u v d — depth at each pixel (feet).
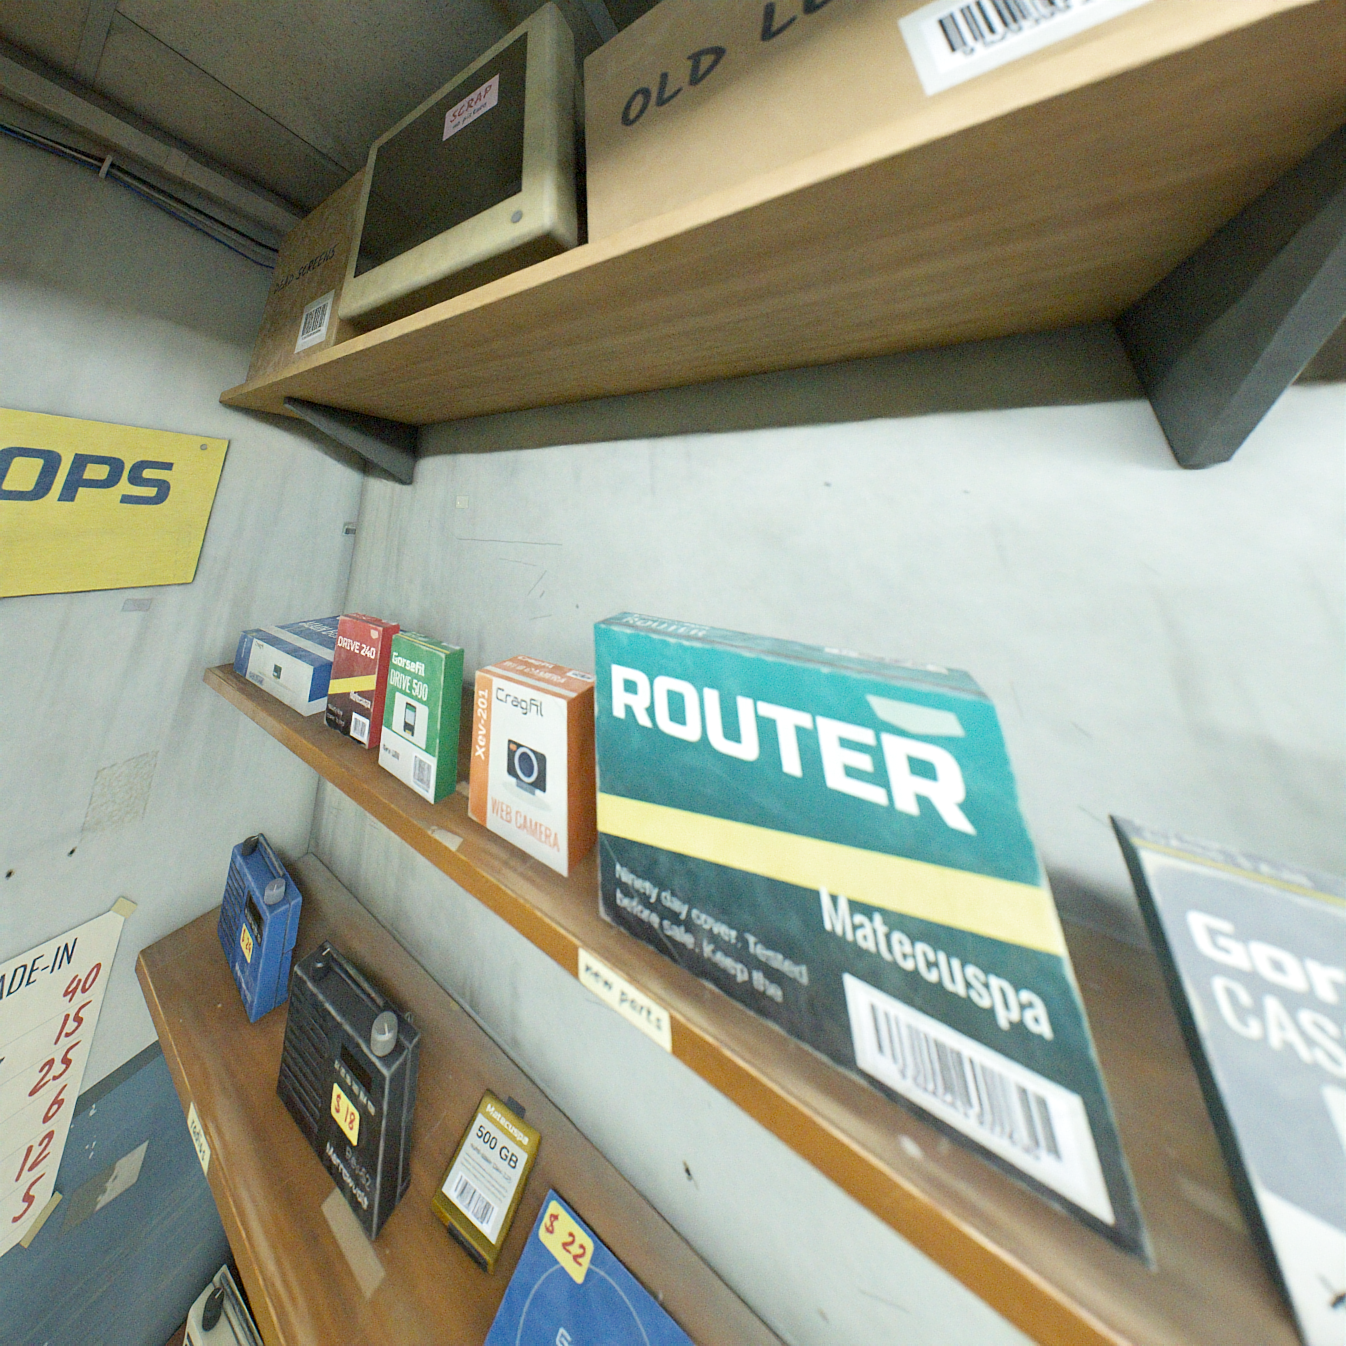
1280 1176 0.524
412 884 2.189
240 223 3.077
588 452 2.253
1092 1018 0.828
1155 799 1.023
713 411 1.913
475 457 2.762
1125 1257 0.553
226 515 2.688
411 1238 1.258
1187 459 1.089
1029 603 1.220
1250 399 0.917
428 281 1.587
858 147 0.765
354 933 2.157
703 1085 1.355
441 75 2.373
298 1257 1.218
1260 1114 0.540
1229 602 1.034
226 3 2.074
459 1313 1.143
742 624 1.627
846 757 0.831
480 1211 1.295
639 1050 1.472
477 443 2.786
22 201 2.225
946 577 1.334
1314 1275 0.500
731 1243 1.233
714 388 1.939
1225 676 1.012
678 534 1.860
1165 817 1.009
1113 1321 0.508
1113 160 0.725
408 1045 1.433
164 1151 2.029
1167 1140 0.663
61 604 2.082
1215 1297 0.527
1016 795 0.703
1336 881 0.589
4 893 1.811
